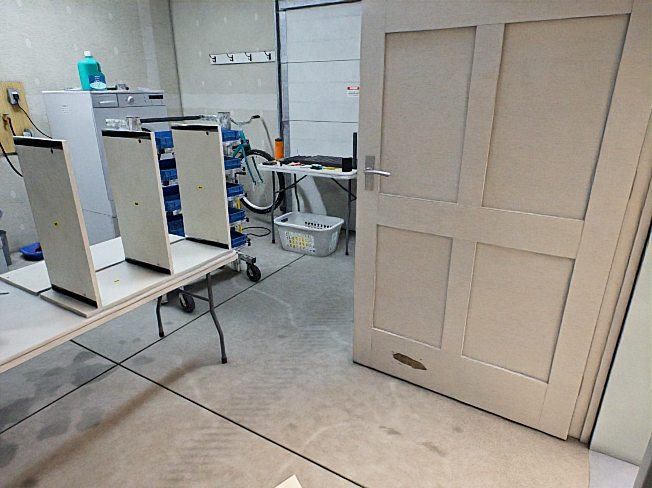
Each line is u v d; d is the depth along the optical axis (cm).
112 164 167.1
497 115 147.9
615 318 148.6
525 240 154.0
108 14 404.7
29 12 348.6
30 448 166.7
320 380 205.1
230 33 431.0
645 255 135.8
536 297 159.3
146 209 164.6
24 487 150.3
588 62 129.6
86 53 319.0
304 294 291.9
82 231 134.7
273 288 300.9
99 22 398.7
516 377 171.9
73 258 142.5
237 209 300.8
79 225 133.9
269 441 169.6
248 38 421.8
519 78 140.9
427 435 172.2
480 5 139.6
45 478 153.7
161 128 369.9
